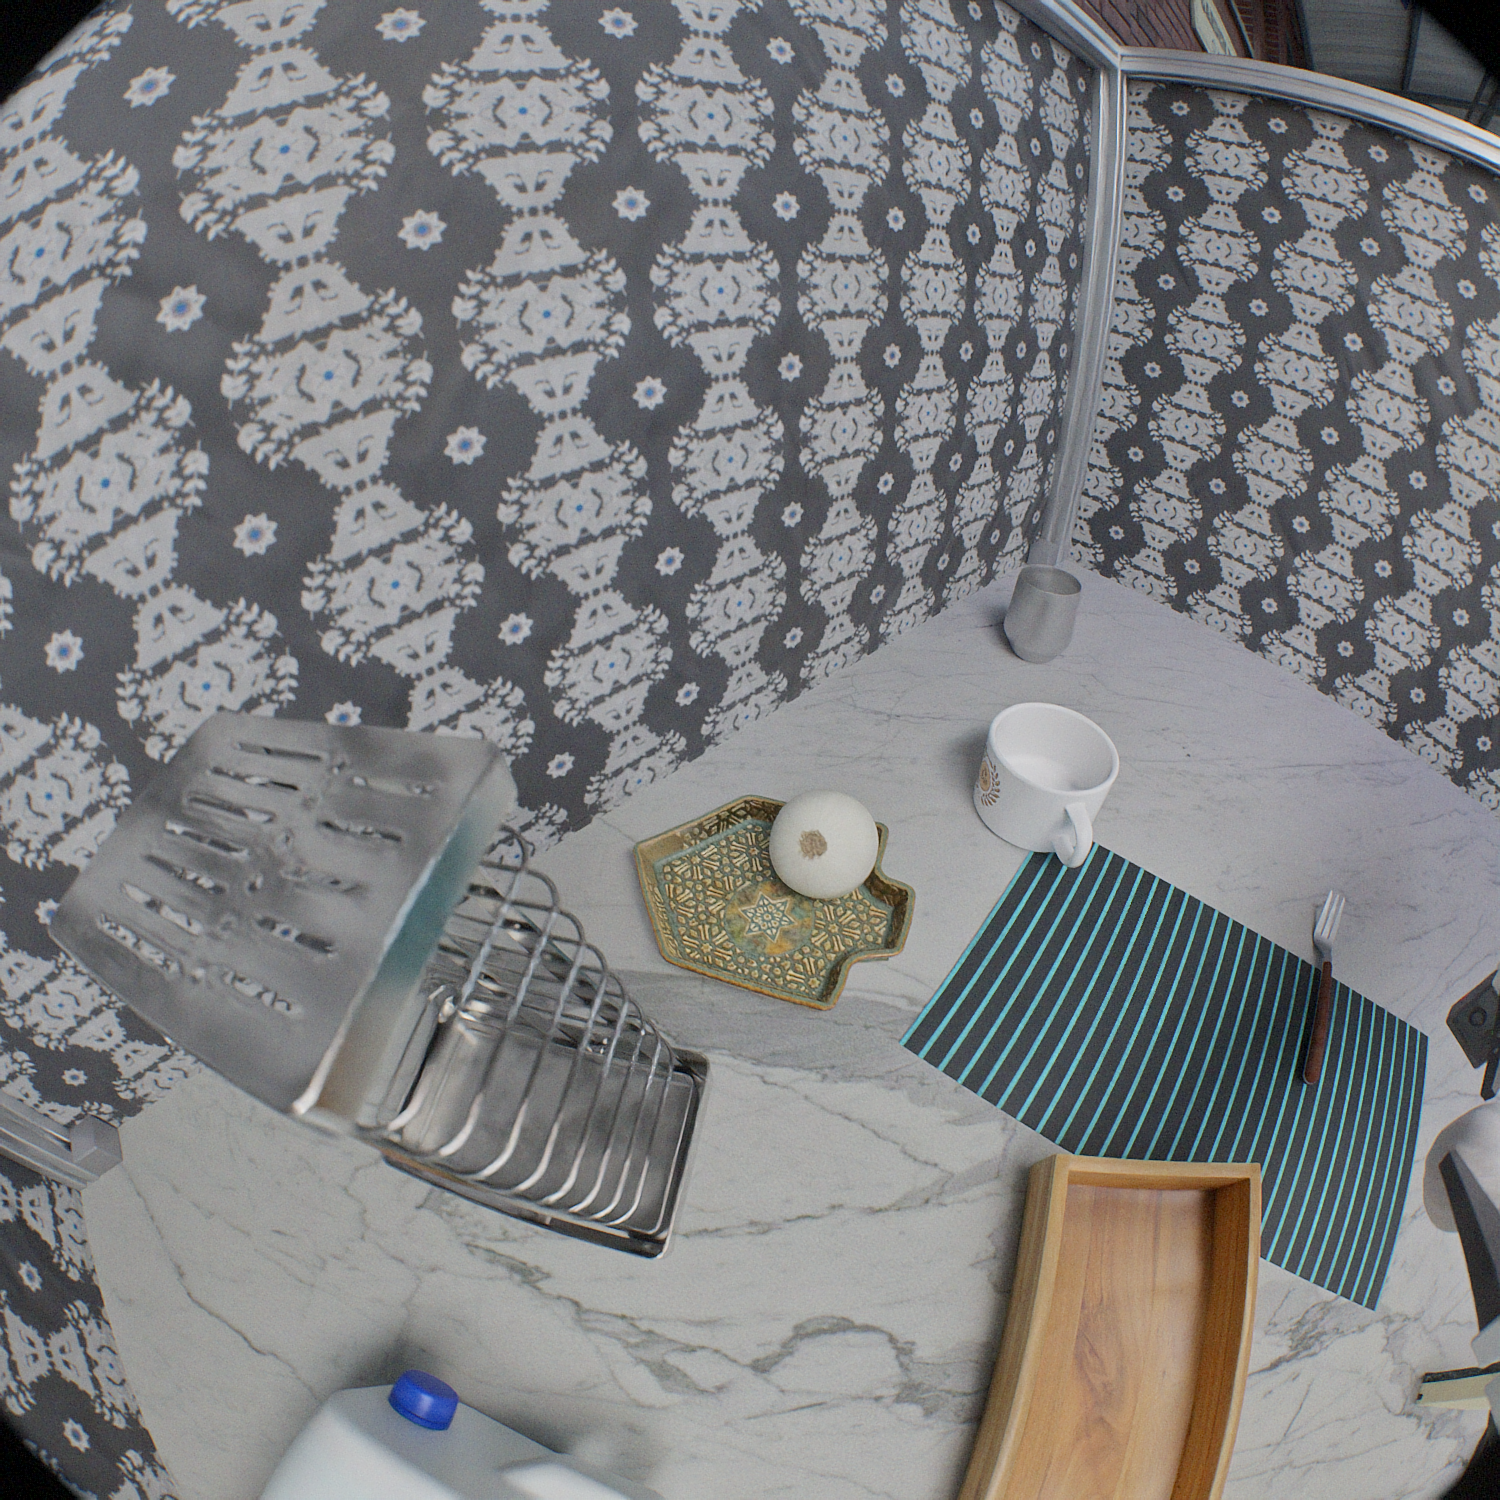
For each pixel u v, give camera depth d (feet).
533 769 1.562
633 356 1.134
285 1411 0.569
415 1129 1.102
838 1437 0.688
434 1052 0.460
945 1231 0.986
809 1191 1.072
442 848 0.483
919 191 1.284
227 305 0.568
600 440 1.204
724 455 1.443
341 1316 0.785
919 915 1.548
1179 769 1.875
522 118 0.669
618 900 1.616
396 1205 1.002
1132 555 2.709
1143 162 1.500
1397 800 1.677
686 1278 0.943
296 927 0.418
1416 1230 0.658
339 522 0.922
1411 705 1.798
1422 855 1.474
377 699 1.158
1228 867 1.565
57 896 0.730
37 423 0.418
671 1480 0.621
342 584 0.987
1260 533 2.113
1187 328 1.868
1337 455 1.644
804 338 1.382
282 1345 0.692
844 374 1.537
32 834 0.656
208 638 0.834
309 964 0.394
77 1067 0.833
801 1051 1.303
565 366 1.054
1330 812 1.675
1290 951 1.329
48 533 0.517
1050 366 2.201
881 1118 1.178
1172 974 1.342
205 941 0.400
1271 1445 0.435
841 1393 0.757
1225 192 1.342
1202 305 1.752
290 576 0.903
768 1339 0.848
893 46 0.908
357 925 0.422
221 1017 0.351
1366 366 1.338
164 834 0.491
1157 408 2.200
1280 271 1.395
